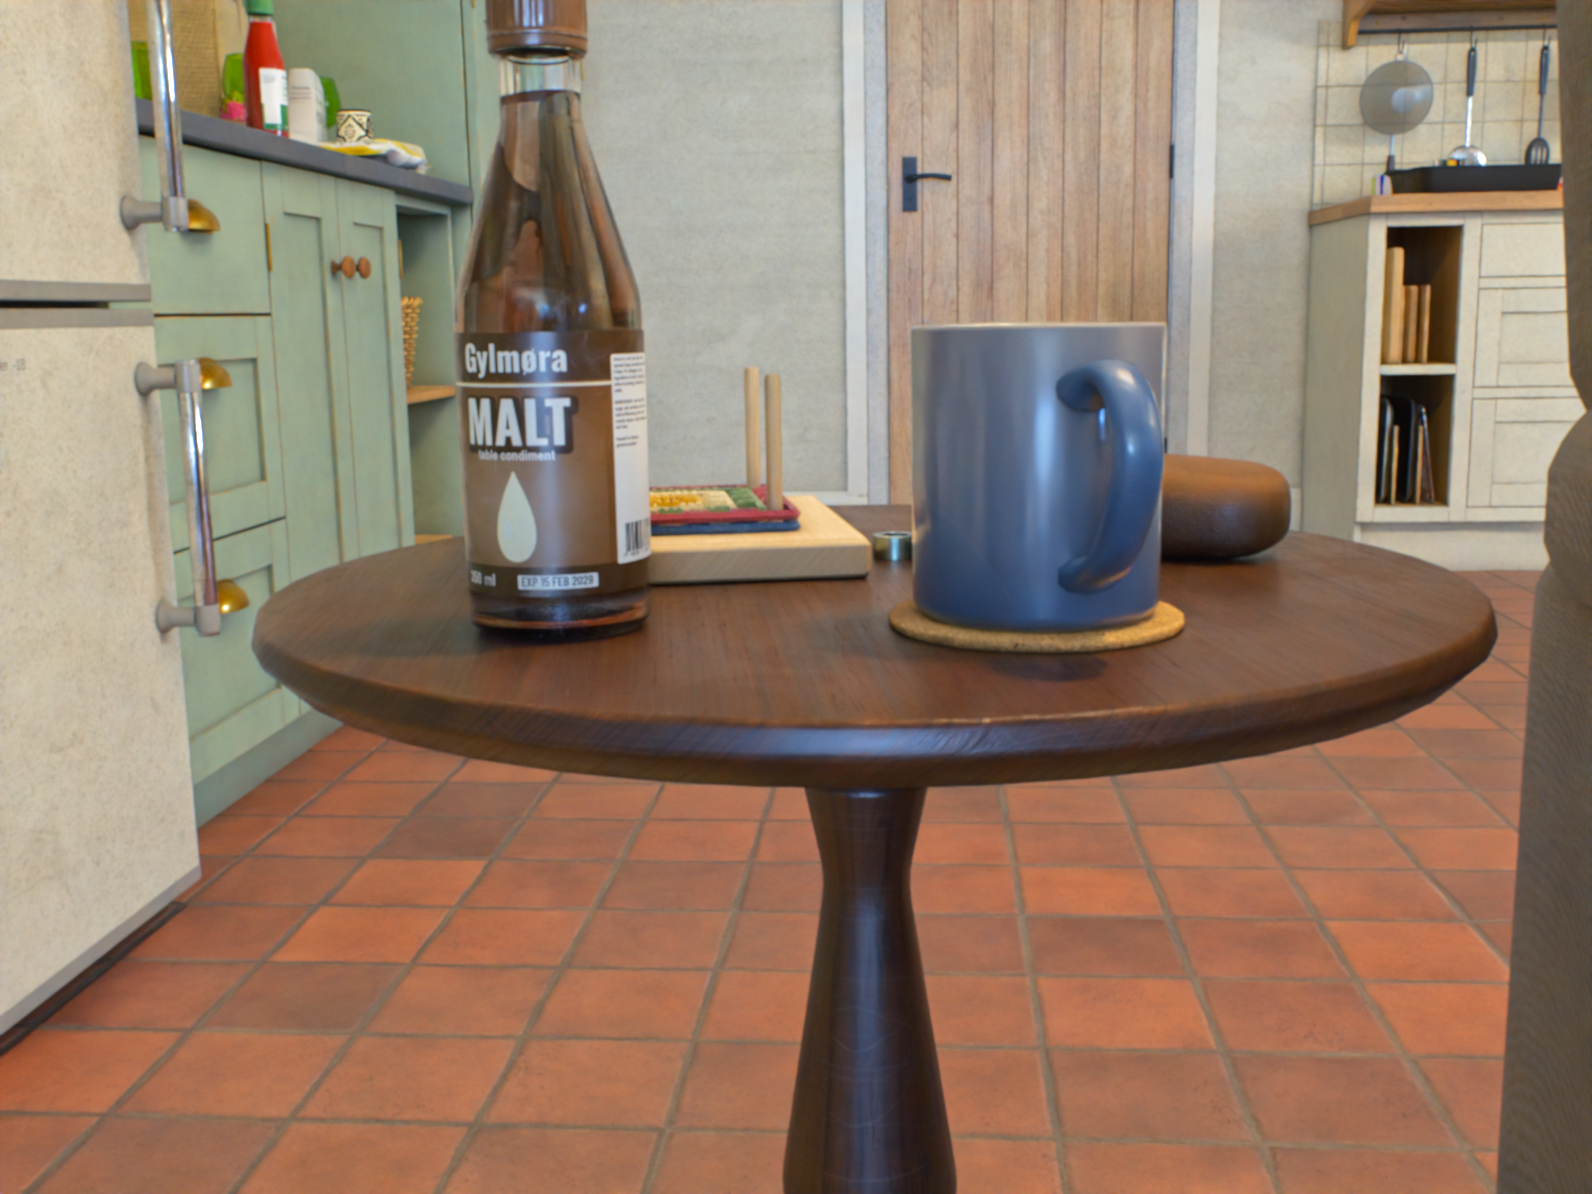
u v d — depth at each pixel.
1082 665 0.458
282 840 2.041
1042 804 2.137
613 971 1.617
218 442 2.021
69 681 1.519
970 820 2.075
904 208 4.400
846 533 0.622
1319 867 1.881
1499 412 3.810
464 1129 1.307
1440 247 3.951
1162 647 0.480
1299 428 4.420
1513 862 1.887
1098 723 0.404
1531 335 3.782
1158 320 4.402
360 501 2.506
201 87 2.695
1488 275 3.759
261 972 1.629
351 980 1.605
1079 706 0.411
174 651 1.732
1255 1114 1.310
